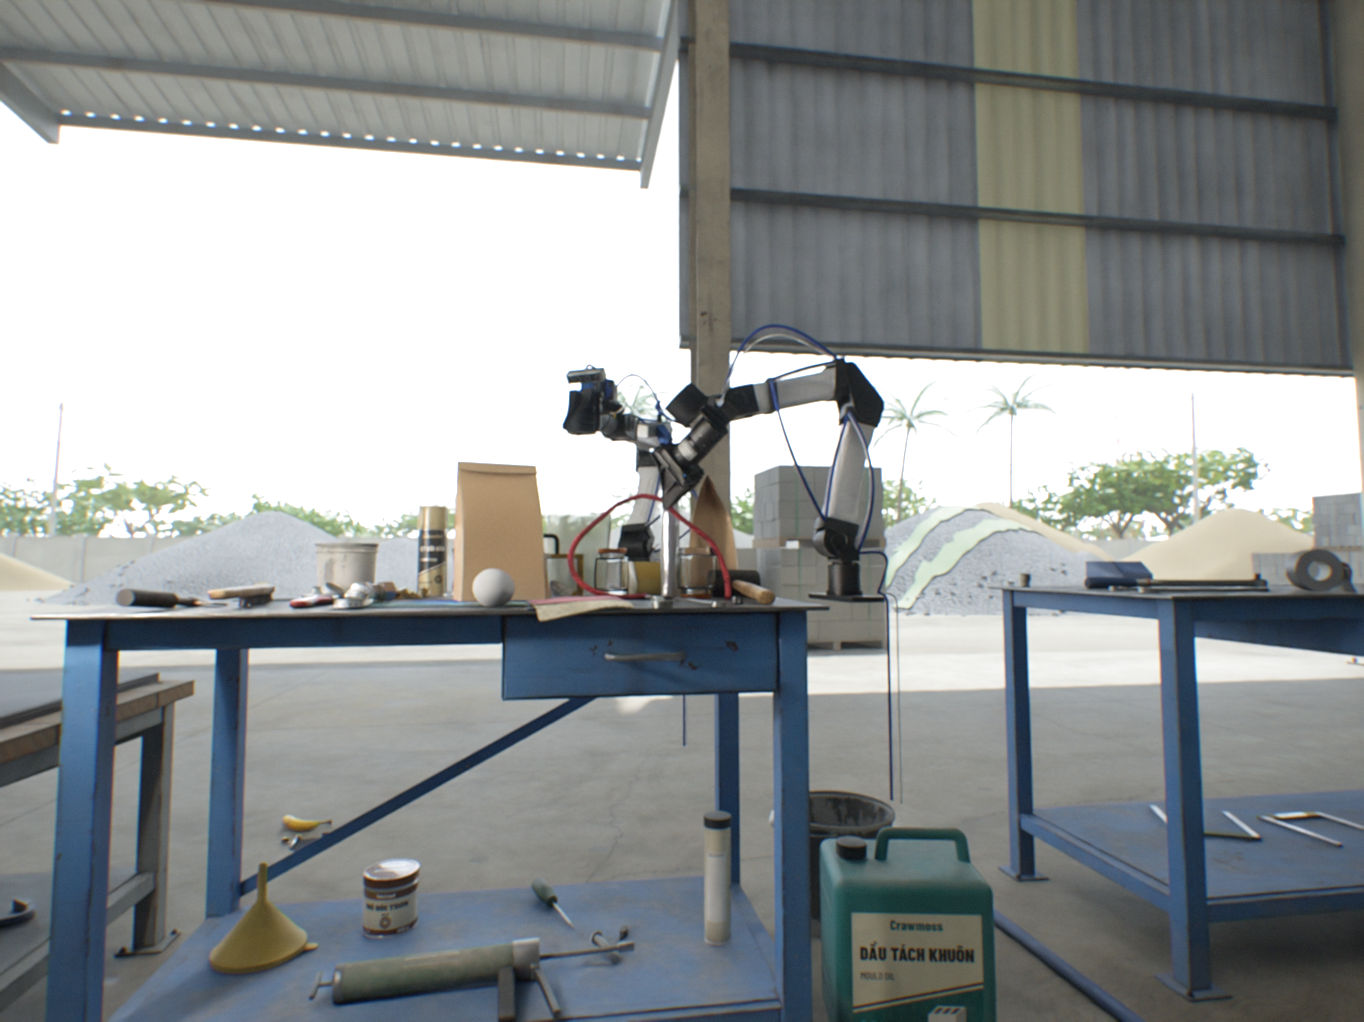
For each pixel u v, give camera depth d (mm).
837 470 1474
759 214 6277
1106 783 3162
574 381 1704
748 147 6317
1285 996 1612
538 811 2820
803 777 1293
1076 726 4256
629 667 1259
